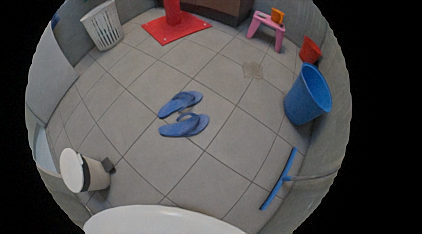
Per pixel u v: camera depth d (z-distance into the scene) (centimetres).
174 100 74.9
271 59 90.3
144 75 86.2
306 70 54.7
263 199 49.4
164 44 98.3
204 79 82.4
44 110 64.7
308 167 44.4
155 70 87.5
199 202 52.7
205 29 107.6
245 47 95.8
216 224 14.9
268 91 77.2
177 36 101.8
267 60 89.6
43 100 60.3
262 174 56.2
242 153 62.3
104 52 103.7
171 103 74.2
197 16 120.6
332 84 45.6
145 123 71.6
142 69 88.7
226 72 84.4
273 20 79.1
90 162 46.8
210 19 117.0
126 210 16.1
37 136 65.2
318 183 25.4
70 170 32.9
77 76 90.9
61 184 40.1
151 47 99.0
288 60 90.8
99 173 48.8
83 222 24.0
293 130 64.7
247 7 94.3
